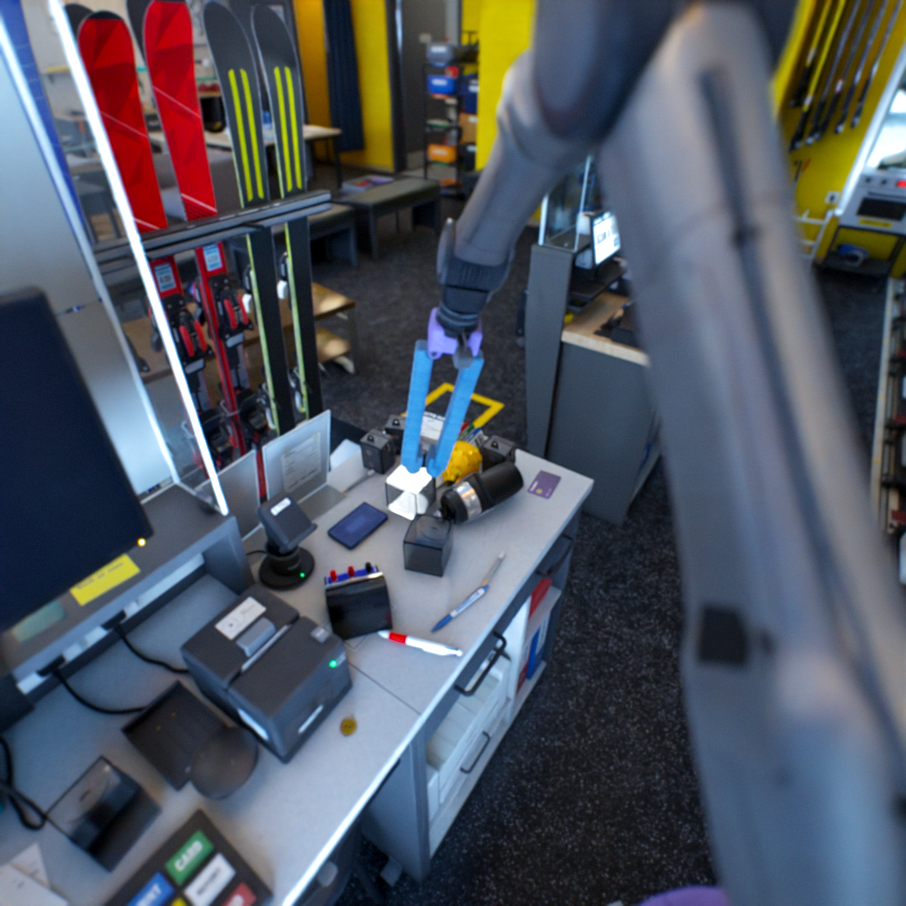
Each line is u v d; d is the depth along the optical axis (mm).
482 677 956
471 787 1404
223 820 700
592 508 2314
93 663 870
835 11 4133
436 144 8179
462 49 5790
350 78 7184
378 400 3023
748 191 262
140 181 1179
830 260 4592
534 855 1361
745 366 256
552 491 1215
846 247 4655
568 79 310
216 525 823
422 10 7029
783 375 245
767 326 248
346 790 731
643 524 2295
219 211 4828
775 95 4148
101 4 5617
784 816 236
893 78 4230
